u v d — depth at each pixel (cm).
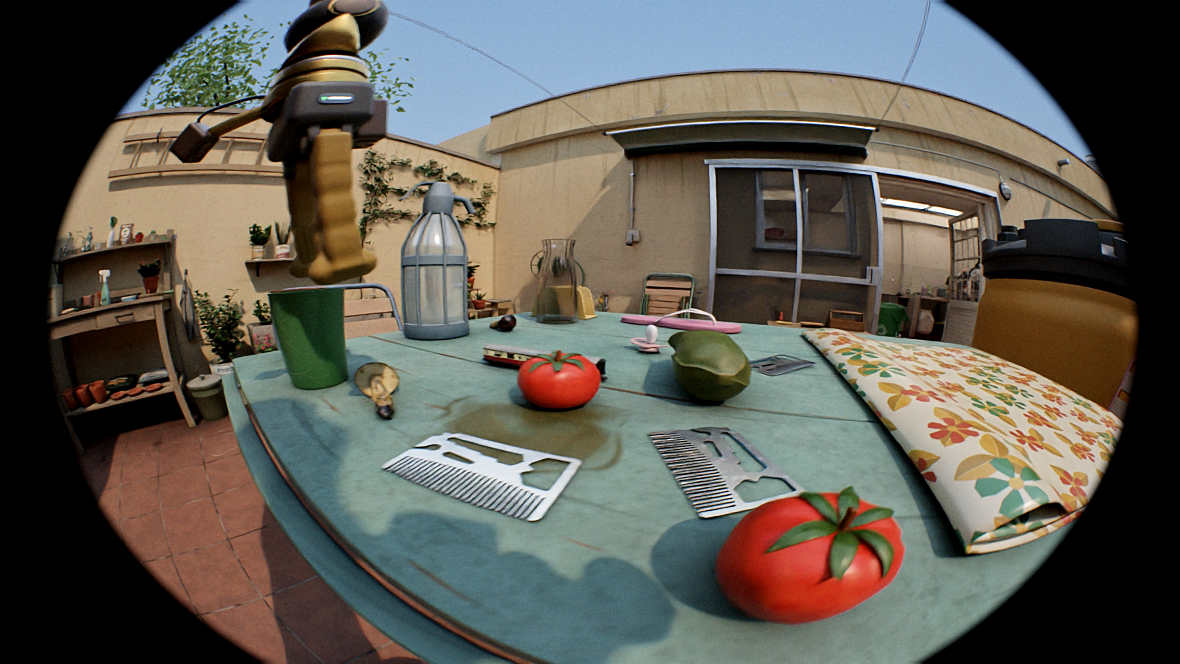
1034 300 30.1
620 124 244.6
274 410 16.2
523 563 7.8
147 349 67.2
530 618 5.1
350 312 79.7
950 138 109.3
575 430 19.1
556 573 7.4
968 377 22.7
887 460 12.2
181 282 89.4
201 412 84.8
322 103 7.9
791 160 189.0
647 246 265.7
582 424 19.9
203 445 66.3
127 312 41.3
